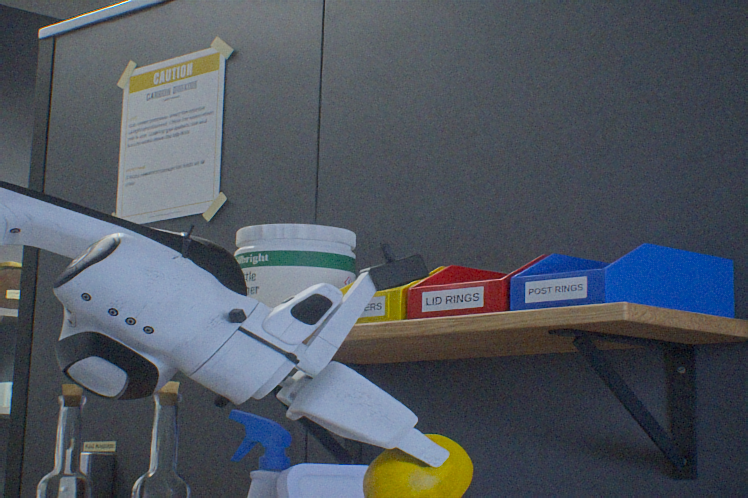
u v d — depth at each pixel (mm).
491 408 1741
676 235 1616
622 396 1504
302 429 1939
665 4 1677
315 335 1270
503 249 1770
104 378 1274
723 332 1475
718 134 1603
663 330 1454
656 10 1684
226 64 2170
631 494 1597
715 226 1586
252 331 1222
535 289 1463
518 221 1763
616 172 1682
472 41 1860
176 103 2229
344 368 1186
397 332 1562
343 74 2004
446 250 1829
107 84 2356
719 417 1543
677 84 1648
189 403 2095
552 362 1695
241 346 1216
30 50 4795
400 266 1268
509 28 1824
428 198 1864
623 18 1713
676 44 1658
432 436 1273
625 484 1604
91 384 1296
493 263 1777
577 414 1660
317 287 1245
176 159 2205
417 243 1863
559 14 1776
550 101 1762
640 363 1618
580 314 1412
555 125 1751
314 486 1715
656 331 1464
